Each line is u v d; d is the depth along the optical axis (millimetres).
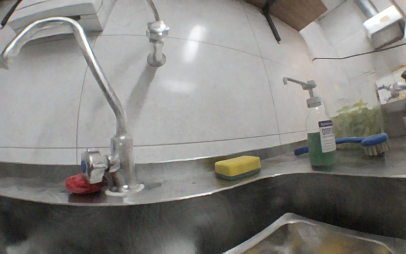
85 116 243
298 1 517
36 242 61
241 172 229
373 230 63
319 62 809
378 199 72
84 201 120
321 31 1271
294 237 130
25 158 159
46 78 208
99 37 279
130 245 116
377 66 844
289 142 449
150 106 304
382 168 88
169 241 134
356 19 909
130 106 287
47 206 89
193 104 344
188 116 334
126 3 326
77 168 208
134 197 155
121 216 125
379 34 637
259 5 599
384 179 72
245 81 427
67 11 175
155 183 227
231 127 372
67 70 236
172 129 313
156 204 145
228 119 373
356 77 1167
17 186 95
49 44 214
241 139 377
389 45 608
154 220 138
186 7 411
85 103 247
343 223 106
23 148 161
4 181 88
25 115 173
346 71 1297
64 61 233
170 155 300
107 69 278
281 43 600
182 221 149
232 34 460
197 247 142
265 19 608
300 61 643
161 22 226
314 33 1020
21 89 171
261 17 596
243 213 179
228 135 364
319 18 1440
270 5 568
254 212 185
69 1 164
